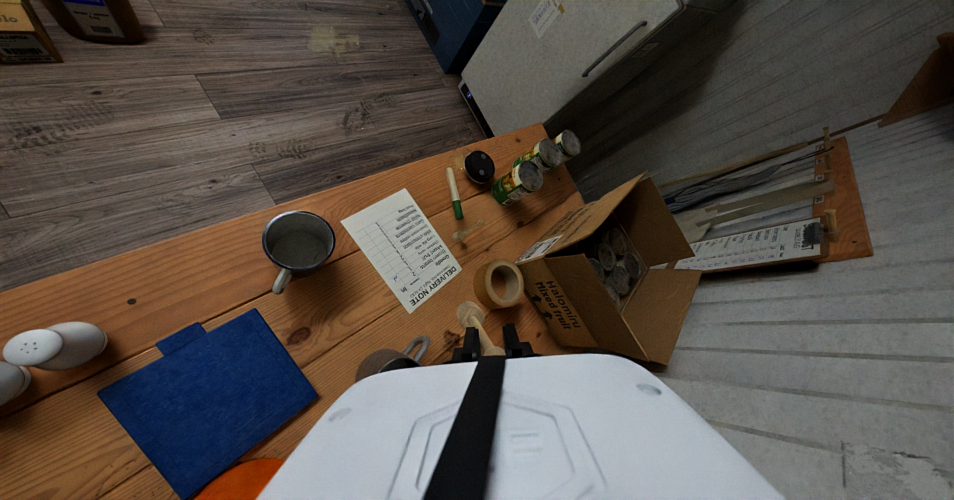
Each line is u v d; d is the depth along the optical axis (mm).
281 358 407
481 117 1849
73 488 300
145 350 356
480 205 685
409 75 1749
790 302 554
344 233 505
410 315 531
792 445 358
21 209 855
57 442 302
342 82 1504
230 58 1253
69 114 955
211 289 395
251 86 1269
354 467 57
